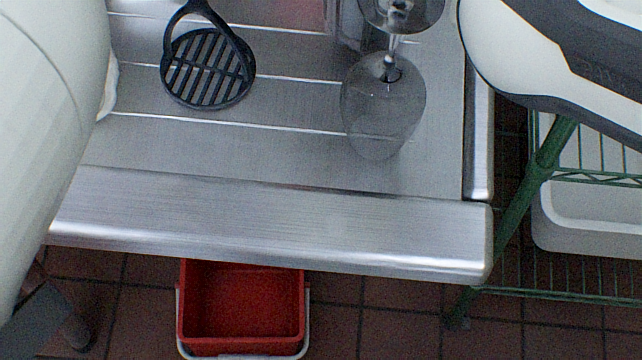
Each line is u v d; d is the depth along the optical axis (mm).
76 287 1737
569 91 449
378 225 841
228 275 1753
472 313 1744
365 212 847
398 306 1744
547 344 1722
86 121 282
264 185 857
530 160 1112
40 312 246
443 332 1724
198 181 855
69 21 271
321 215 844
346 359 1694
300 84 924
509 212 1240
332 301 1744
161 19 952
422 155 892
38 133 249
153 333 1702
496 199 1855
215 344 1540
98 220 833
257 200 848
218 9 962
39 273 1315
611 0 455
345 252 830
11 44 246
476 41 492
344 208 848
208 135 893
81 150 287
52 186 259
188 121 899
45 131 252
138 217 836
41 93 252
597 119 439
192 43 941
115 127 893
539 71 461
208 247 834
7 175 235
